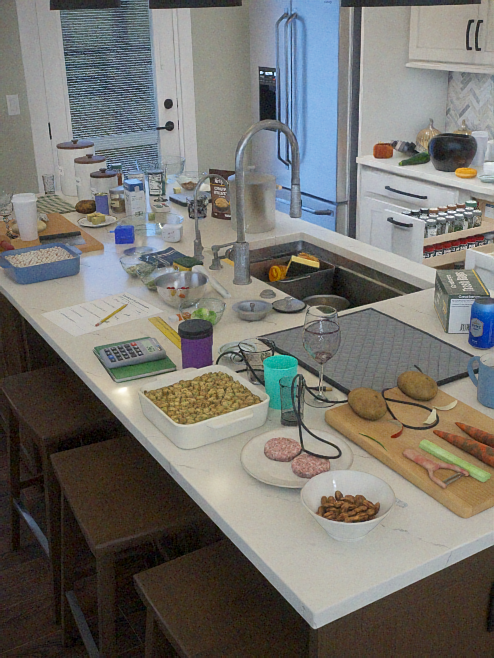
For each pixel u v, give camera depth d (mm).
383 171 4249
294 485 1415
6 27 4468
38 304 2354
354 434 1560
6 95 4583
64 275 2573
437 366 1879
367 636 1297
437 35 4092
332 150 4375
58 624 2409
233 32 5176
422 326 2120
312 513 1258
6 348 2872
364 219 4447
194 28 5032
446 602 1381
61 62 4683
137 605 2477
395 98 4367
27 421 2299
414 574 1237
